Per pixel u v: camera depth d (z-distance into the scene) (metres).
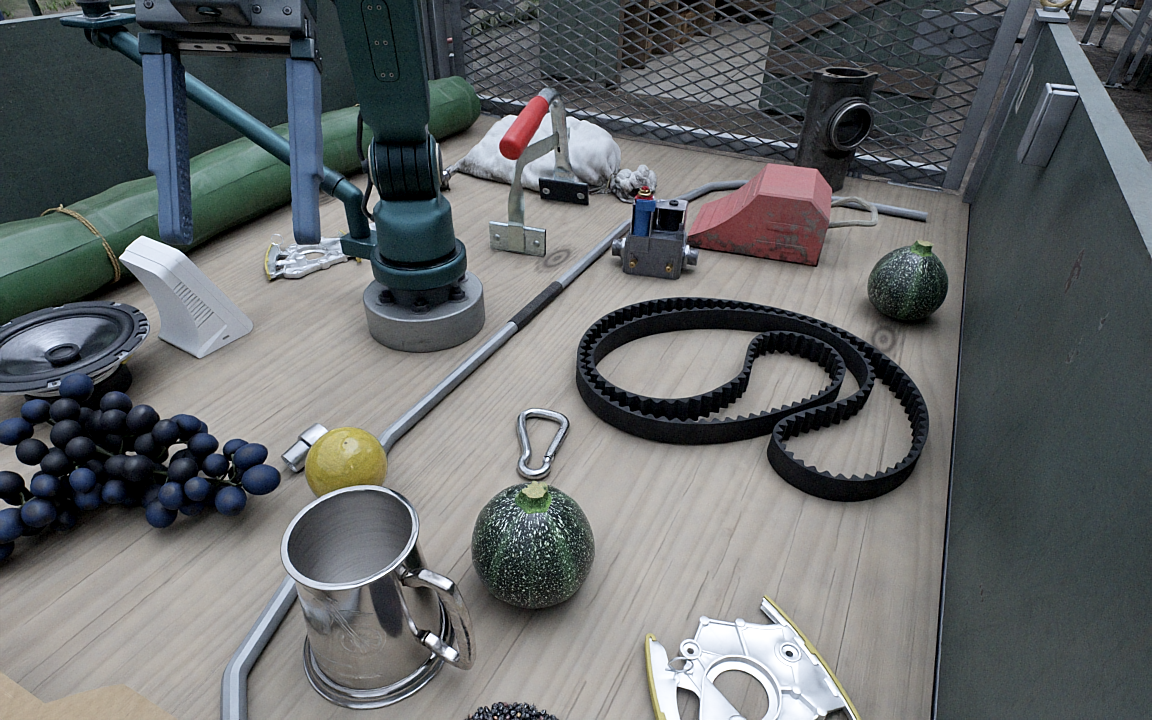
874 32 3.148
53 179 0.933
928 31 1.166
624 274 0.963
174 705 0.449
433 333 0.778
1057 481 0.370
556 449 0.648
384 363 0.774
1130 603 0.256
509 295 0.908
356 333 0.824
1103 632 0.269
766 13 6.061
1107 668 0.257
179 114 0.354
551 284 0.901
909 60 3.111
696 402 0.673
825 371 0.772
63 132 0.927
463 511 0.592
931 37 1.169
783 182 0.989
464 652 0.435
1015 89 1.089
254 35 0.349
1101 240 0.428
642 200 0.888
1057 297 0.484
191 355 0.780
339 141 1.187
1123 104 3.982
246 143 1.065
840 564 0.552
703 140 1.422
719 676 0.472
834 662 0.482
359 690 0.448
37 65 0.877
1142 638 0.241
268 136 0.791
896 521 0.591
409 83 0.633
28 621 0.497
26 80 0.872
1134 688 0.236
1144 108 3.909
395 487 0.615
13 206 0.900
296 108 0.355
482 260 0.991
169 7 0.335
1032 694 0.314
